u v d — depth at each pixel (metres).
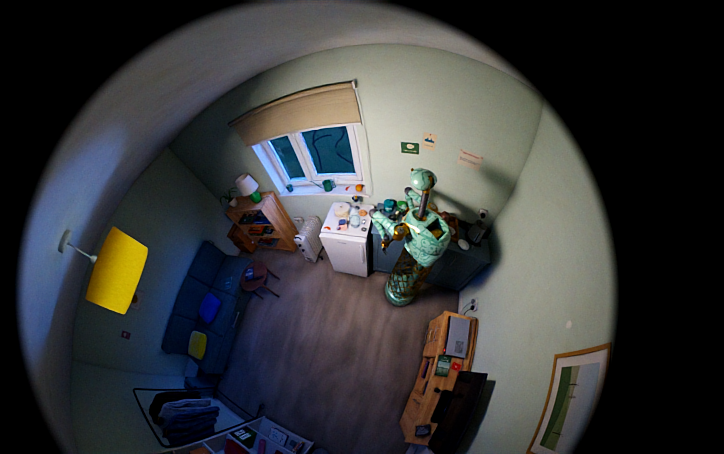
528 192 0.416
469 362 1.106
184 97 0.234
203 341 2.110
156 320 1.865
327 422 1.779
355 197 1.545
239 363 2.398
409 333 1.874
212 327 2.248
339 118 0.844
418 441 1.010
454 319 1.249
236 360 2.431
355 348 2.014
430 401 1.124
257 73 0.461
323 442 1.686
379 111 0.697
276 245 2.836
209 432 1.306
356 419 1.702
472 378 0.827
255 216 2.271
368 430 1.607
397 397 1.660
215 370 2.193
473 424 0.699
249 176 1.576
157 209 1.501
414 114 0.607
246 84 0.576
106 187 0.286
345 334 2.109
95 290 0.234
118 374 1.126
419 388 1.555
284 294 2.560
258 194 1.827
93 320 0.870
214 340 2.162
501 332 0.801
